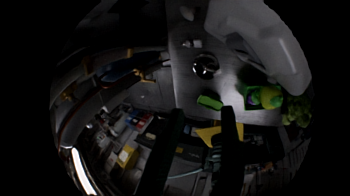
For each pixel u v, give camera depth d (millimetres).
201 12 84
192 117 1674
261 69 52
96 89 201
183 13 91
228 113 55
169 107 1689
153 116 1788
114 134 1585
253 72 136
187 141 1849
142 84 1485
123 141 1815
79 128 140
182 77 218
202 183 1000
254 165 658
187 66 192
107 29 144
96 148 1342
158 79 1296
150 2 93
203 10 79
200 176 1147
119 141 1797
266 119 196
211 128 464
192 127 1565
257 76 136
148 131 1473
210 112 272
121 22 109
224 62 154
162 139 58
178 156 1047
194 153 1069
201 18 97
